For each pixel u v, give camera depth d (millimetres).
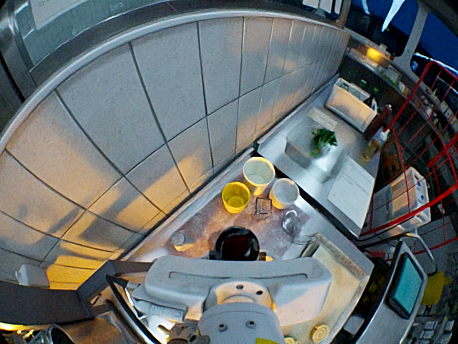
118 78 145
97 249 286
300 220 486
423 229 1048
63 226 175
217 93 302
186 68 212
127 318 296
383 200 717
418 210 351
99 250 293
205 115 322
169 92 221
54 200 145
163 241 449
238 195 523
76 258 231
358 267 366
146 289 109
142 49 142
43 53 746
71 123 126
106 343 90
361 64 1729
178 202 475
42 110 83
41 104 78
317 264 140
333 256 413
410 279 258
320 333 259
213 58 233
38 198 116
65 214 172
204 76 249
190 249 440
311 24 337
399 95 1460
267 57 332
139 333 273
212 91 289
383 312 250
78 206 193
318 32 402
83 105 128
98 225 255
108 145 192
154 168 305
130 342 244
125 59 135
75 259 229
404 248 379
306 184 556
